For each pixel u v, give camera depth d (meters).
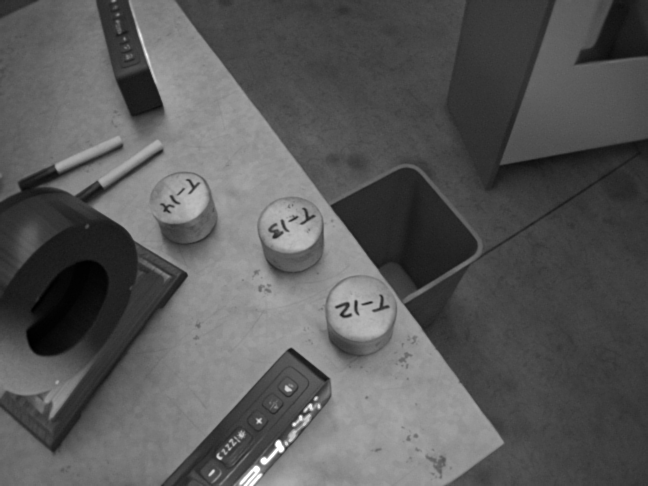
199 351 0.543
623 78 1.334
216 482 0.417
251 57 1.966
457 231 1.200
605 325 1.441
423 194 1.259
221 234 0.607
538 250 1.559
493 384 1.378
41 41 0.781
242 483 0.435
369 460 0.489
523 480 1.258
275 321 0.557
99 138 0.680
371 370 0.530
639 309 1.459
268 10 2.095
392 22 2.042
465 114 1.688
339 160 1.729
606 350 1.407
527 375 1.385
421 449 0.492
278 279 0.579
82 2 0.823
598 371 1.380
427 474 0.481
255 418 0.440
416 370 0.529
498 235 1.586
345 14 2.070
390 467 0.485
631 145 1.739
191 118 0.690
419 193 1.273
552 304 1.477
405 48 1.969
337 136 1.775
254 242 0.601
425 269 1.418
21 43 0.783
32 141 0.684
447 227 1.230
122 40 0.665
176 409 0.515
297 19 2.063
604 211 1.617
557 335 1.434
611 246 1.558
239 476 0.420
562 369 1.388
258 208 0.622
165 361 0.539
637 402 1.333
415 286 1.511
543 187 1.663
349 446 0.496
